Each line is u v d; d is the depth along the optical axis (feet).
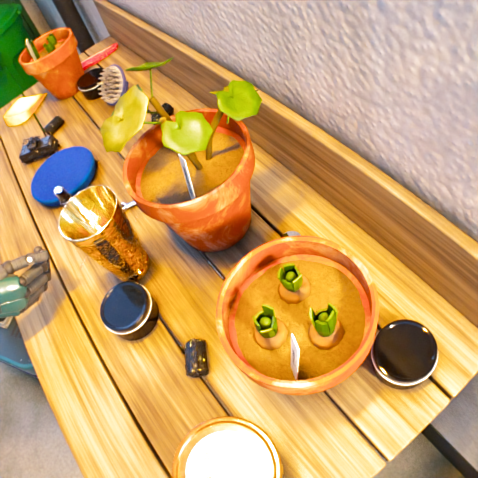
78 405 1.830
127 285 1.975
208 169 1.866
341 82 1.560
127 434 1.715
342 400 1.625
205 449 1.347
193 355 1.778
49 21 7.903
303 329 1.419
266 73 2.007
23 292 1.875
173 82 3.053
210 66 2.319
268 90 2.112
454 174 1.352
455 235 1.440
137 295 1.933
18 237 2.521
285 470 1.518
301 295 1.461
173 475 1.311
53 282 2.257
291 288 1.423
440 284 1.704
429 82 1.182
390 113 1.439
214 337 1.889
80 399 1.845
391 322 1.613
